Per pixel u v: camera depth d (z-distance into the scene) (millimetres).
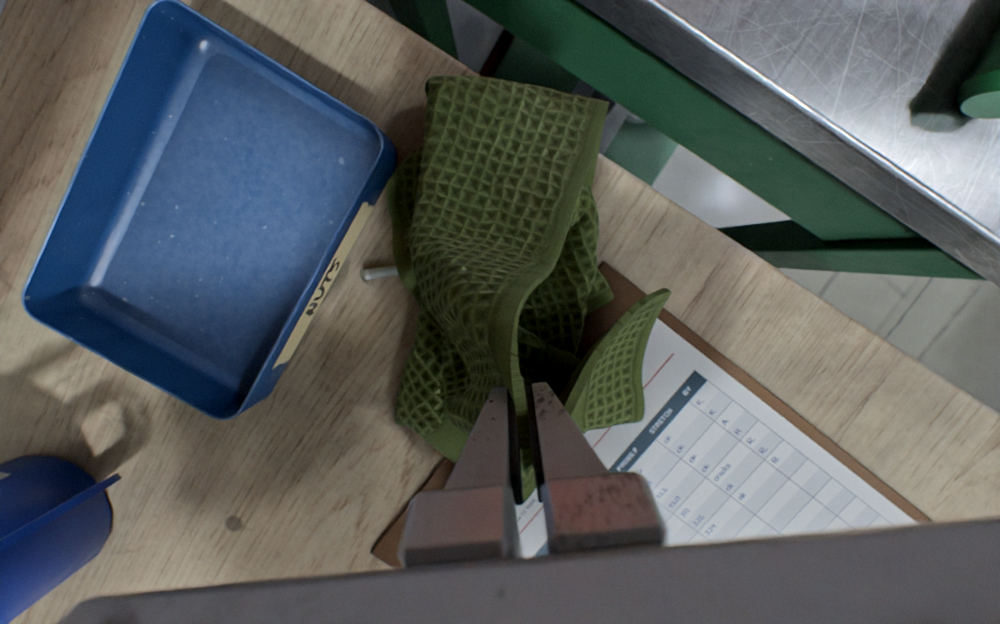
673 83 269
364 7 184
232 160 191
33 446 215
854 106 189
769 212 1074
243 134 189
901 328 1118
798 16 183
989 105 177
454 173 165
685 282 201
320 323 205
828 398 209
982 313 1111
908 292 1104
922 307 1110
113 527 222
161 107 183
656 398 206
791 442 209
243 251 197
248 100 187
